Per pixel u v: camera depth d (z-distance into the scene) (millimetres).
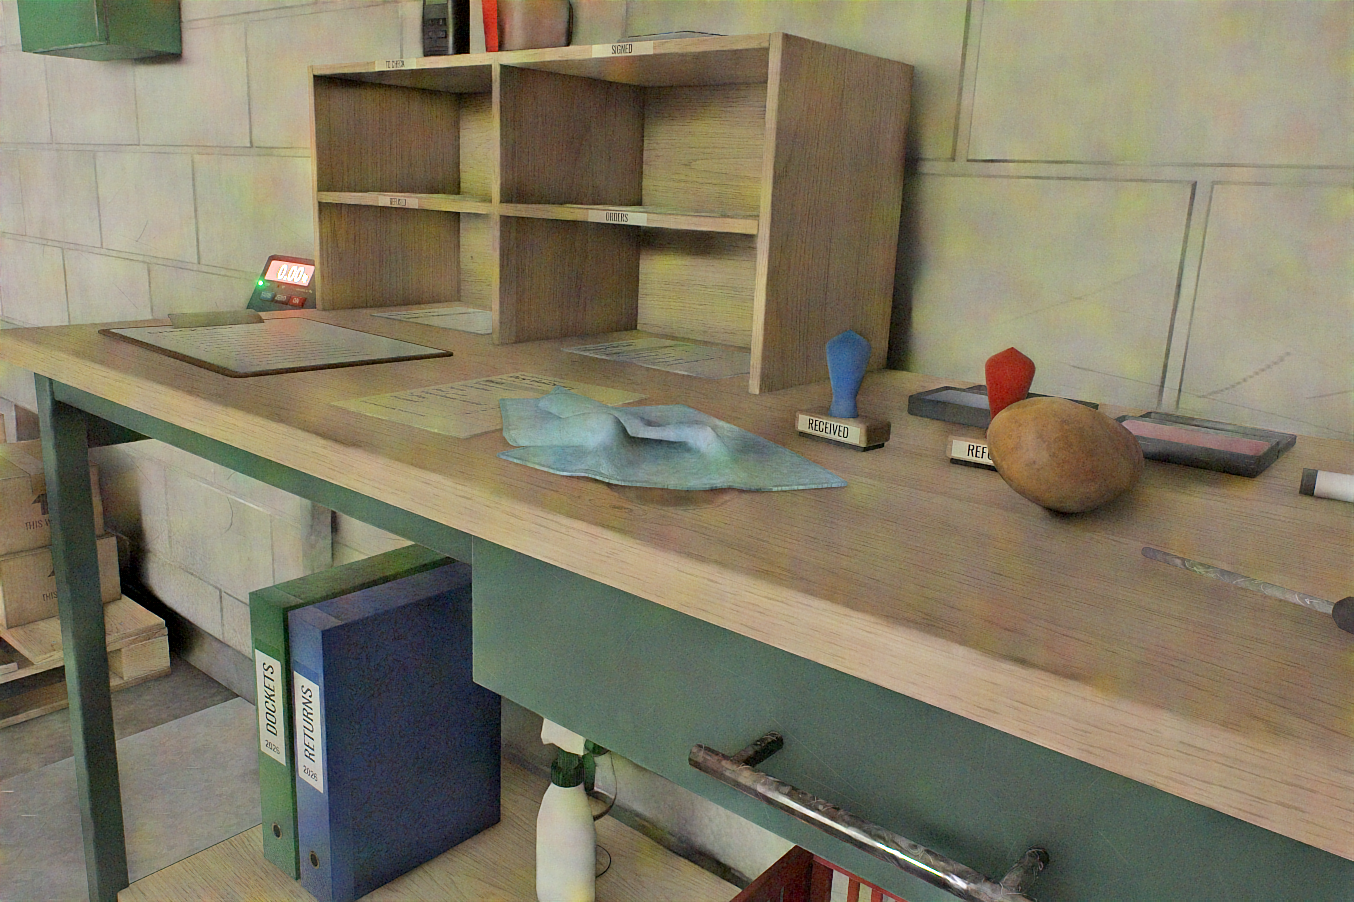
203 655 2288
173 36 1933
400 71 1168
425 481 624
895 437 769
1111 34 913
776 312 902
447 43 1272
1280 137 843
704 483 611
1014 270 1001
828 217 939
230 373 881
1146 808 392
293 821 1250
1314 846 341
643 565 517
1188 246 903
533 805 1446
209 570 2225
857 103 941
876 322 1044
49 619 2234
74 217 2387
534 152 1105
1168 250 910
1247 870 372
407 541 1731
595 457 629
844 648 447
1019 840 428
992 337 1026
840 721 477
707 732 532
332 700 1159
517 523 575
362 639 1175
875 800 471
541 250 1139
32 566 2191
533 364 1009
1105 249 944
